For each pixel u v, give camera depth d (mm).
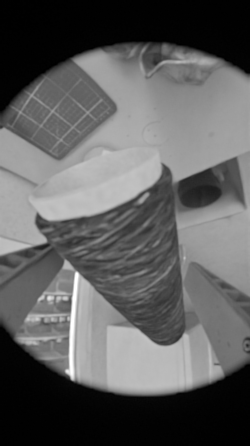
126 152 79
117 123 315
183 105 284
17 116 269
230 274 871
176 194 1225
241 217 945
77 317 525
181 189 872
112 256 50
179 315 107
